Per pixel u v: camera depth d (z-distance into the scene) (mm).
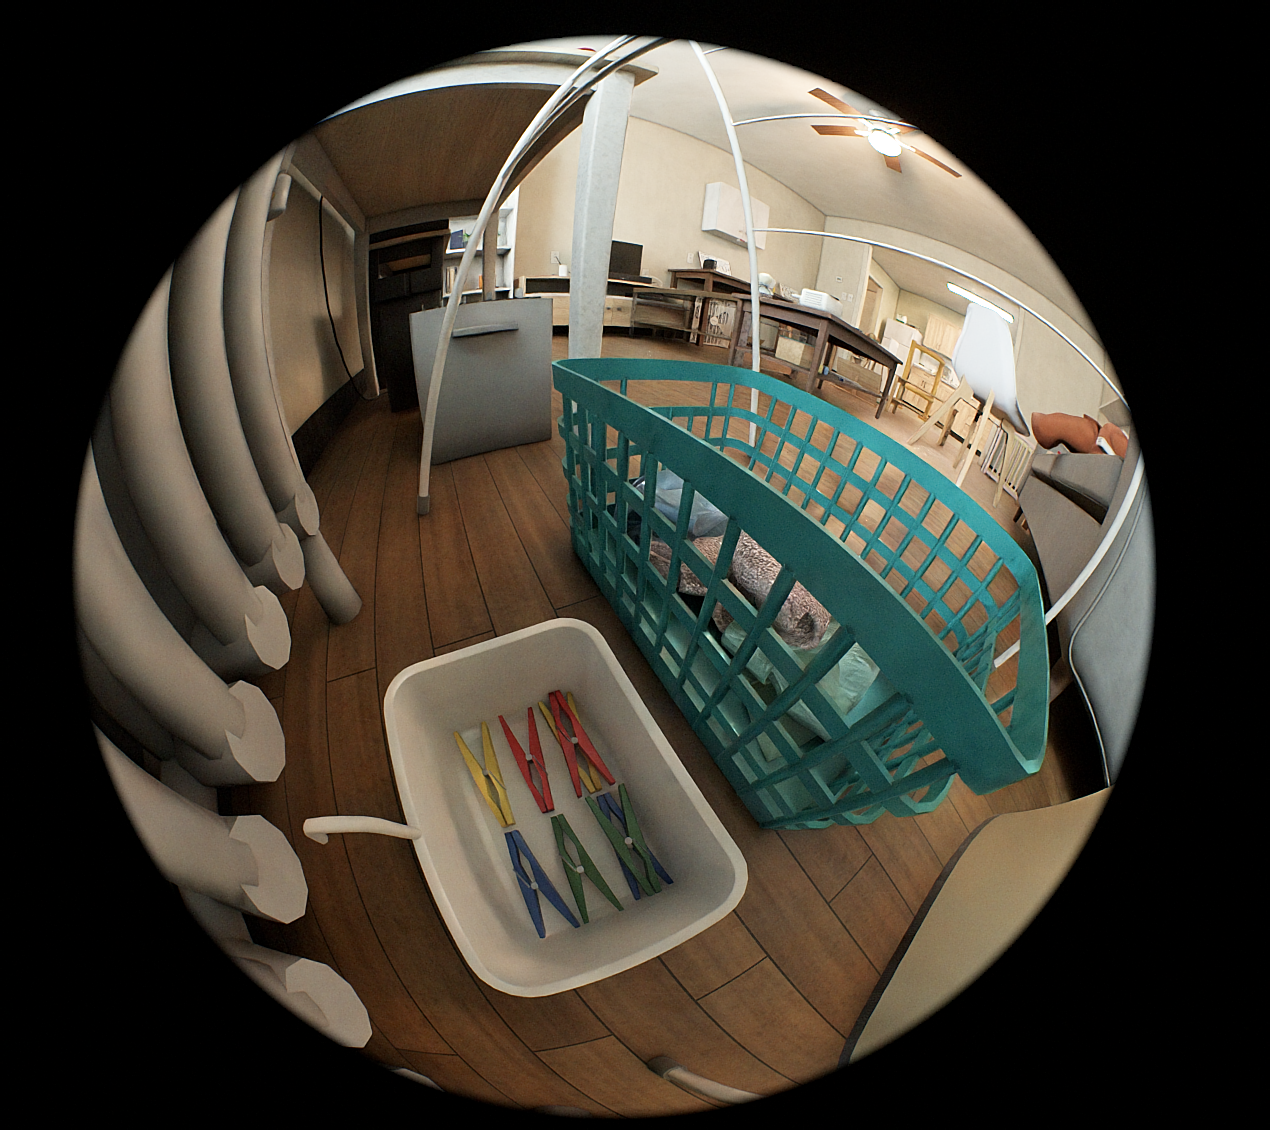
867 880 128
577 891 135
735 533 126
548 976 65
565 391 230
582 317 365
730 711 239
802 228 2104
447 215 552
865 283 2229
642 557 210
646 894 140
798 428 833
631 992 88
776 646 124
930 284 2129
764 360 2509
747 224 259
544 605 304
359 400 889
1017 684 67
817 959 87
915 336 3184
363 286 595
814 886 136
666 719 236
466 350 392
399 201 383
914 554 434
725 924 125
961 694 52
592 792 184
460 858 116
